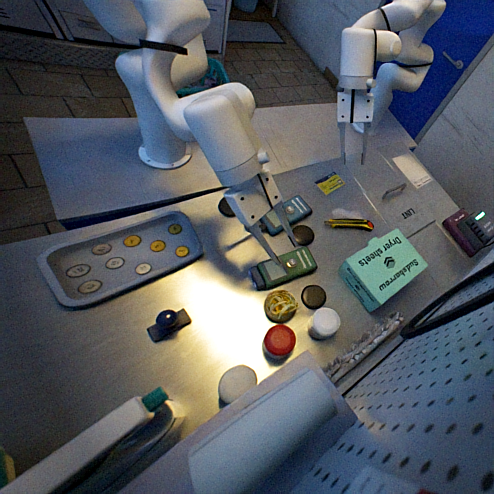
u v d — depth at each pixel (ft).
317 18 8.577
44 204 3.654
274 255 1.742
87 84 4.903
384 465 0.535
